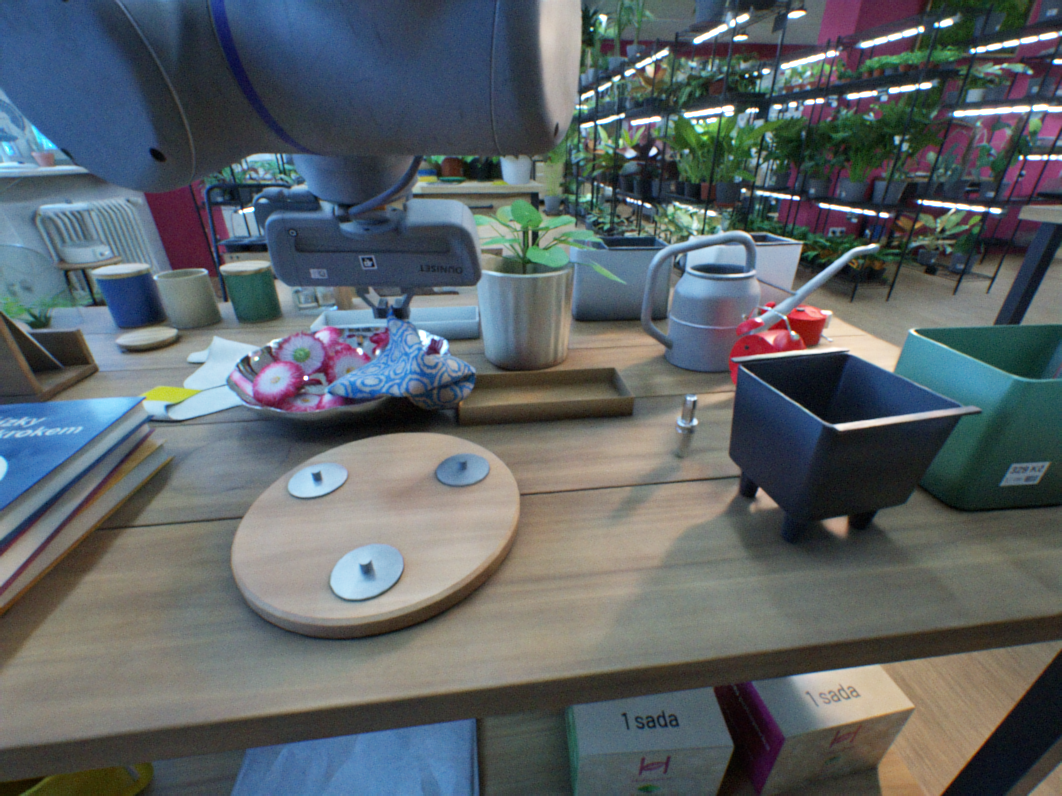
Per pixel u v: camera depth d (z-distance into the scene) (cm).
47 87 20.3
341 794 67.9
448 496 38.8
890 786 69.2
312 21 18.8
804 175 399.0
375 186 37.9
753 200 716.8
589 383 60.8
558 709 78.7
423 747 73.2
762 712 65.0
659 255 59.6
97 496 38.2
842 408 40.9
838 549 36.1
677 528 38.1
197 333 78.7
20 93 20.9
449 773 70.2
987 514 39.5
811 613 31.1
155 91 19.4
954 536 37.3
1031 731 50.5
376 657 28.4
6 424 39.8
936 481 40.9
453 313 82.2
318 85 20.4
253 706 25.9
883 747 68.2
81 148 22.1
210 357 67.5
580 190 964.6
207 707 25.8
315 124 22.3
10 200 280.7
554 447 48.5
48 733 24.7
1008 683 102.3
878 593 32.5
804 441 31.6
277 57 19.9
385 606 29.5
